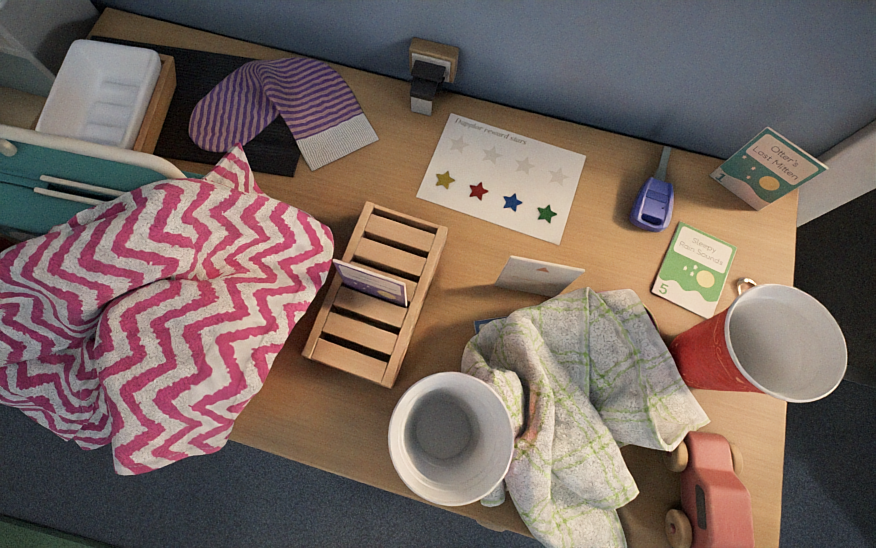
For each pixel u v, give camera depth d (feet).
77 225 1.030
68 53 1.462
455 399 1.254
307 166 1.546
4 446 3.670
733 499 1.104
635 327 1.202
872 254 4.178
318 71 1.635
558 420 1.178
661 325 1.389
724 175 1.494
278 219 1.171
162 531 3.493
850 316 4.006
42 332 1.145
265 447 1.282
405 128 1.591
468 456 1.190
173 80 1.573
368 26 1.536
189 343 0.983
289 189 1.520
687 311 1.402
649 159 1.558
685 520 1.158
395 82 1.648
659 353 1.202
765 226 1.486
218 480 3.600
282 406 1.315
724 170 1.481
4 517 3.502
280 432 1.294
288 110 1.556
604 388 1.219
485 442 1.117
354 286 1.306
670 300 1.404
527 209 1.496
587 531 1.165
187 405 0.966
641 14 1.220
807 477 3.620
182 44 1.695
